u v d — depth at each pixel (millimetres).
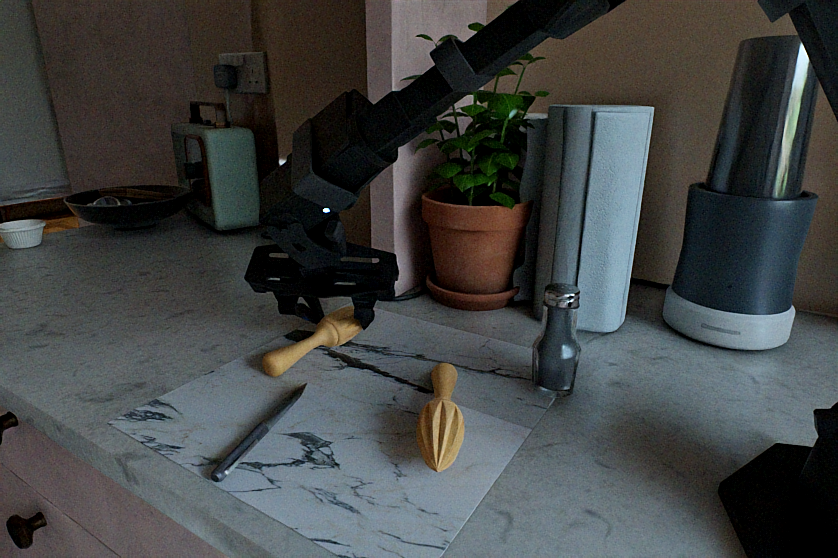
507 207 650
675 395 514
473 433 454
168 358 580
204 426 462
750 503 366
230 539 361
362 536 349
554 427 464
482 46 323
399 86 670
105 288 783
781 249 561
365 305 539
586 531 355
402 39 658
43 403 496
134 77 1424
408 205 737
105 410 486
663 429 462
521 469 412
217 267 878
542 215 650
